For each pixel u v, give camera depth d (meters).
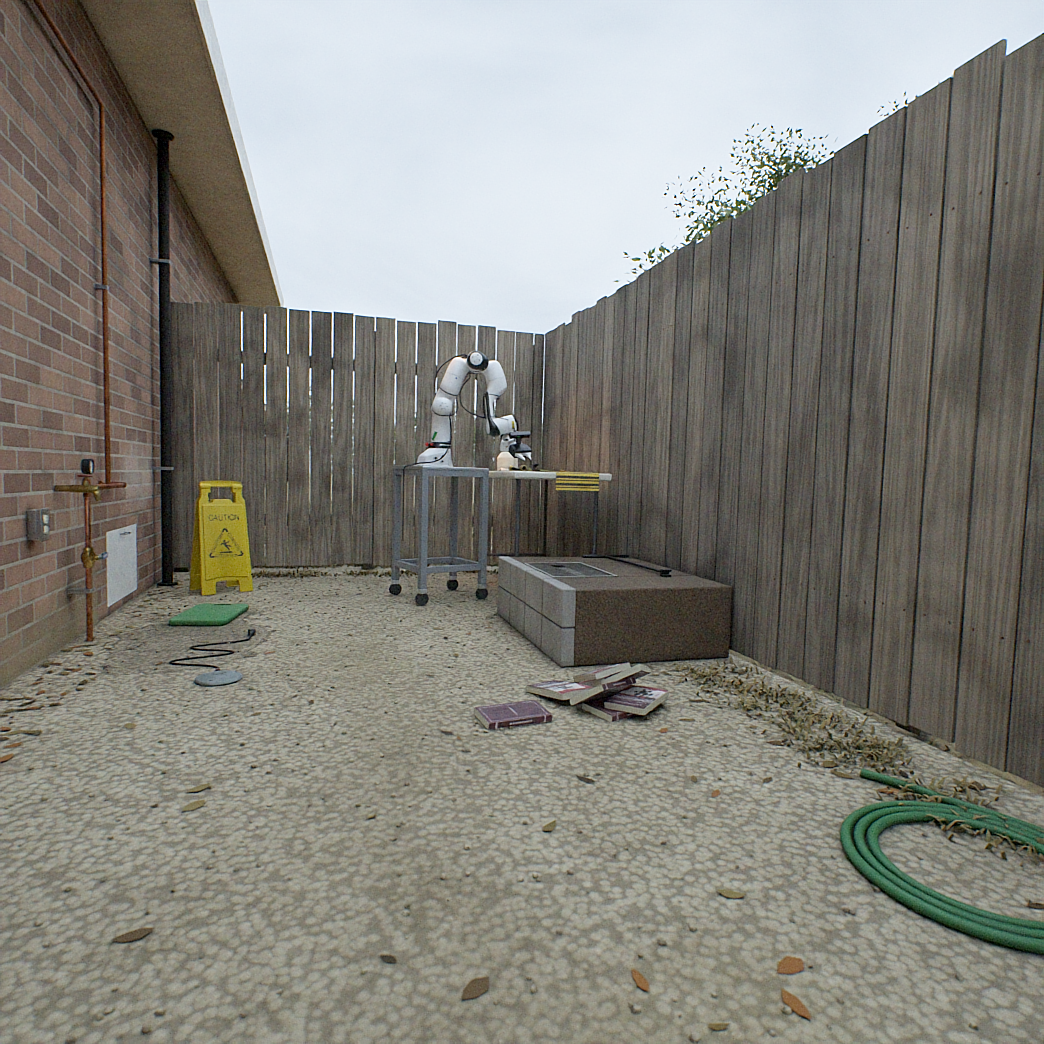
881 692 2.008
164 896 1.129
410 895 1.150
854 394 2.117
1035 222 1.578
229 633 2.925
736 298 2.735
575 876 1.218
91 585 2.725
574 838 1.345
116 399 3.300
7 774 1.552
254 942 1.025
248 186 4.609
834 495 2.196
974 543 1.722
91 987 0.928
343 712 2.010
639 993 0.945
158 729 1.841
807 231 2.330
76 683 2.206
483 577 3.852
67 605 2.690
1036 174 1.577
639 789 1.565
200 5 2.864
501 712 1.983
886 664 1.991
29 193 2.327
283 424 4.644
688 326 3.095
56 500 2.576
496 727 1.911
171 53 3.127
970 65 1.743
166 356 3.959
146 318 3.835
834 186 2.205
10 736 1.767
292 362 4.629
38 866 1.203
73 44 2.717
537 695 2.200
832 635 2.201
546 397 5.099
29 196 2.327
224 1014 0.889
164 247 3.913
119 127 3.319
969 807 1.490
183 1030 0.862
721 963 1.008
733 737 1.899
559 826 1.390
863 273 2.085
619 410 3.820
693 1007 0.923
